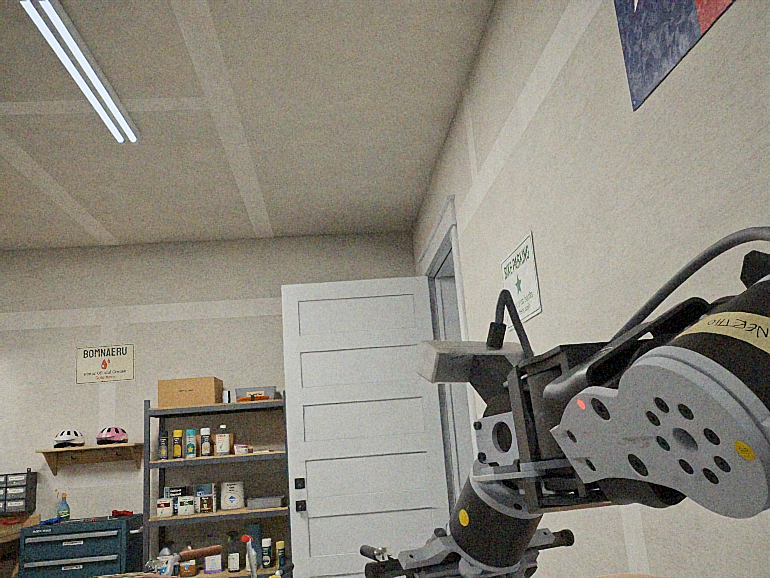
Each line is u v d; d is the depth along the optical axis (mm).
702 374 201
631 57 1558
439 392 4623
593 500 318
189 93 3190
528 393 428
